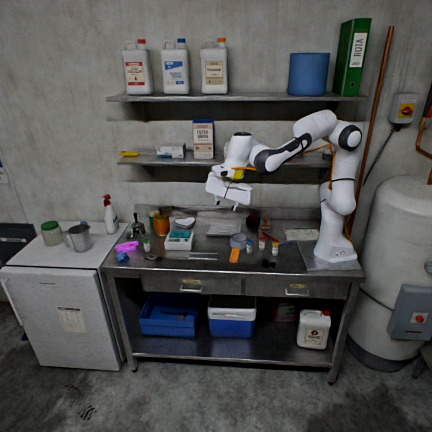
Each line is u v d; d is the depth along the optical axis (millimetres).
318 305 2319
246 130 1825
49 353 1992
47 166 2034
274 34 1583
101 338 1881
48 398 1910
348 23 1409
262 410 1830
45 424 1776
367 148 1768
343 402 1865
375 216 1698
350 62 1402
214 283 1641
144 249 1766
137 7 1574
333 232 1565
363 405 1847
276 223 2017
